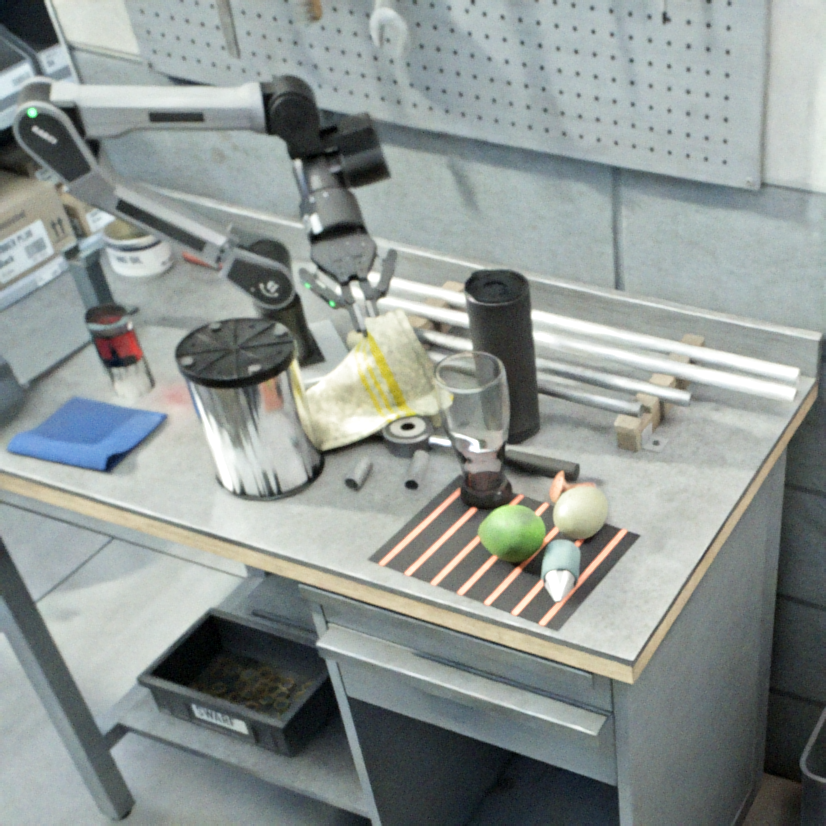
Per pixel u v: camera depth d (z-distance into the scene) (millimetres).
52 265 3582
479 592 1446
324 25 1717
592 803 2265
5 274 3479
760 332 1733
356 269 1605
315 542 1519
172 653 2236
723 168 1605
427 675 1572
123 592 2803
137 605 2772
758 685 2102
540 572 1469
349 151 1598
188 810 2368
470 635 1475
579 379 1685
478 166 1776
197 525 1545
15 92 3362
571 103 1636
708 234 1692
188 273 1980
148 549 2905
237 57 1739
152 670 2202
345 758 2182
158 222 1604
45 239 3562
